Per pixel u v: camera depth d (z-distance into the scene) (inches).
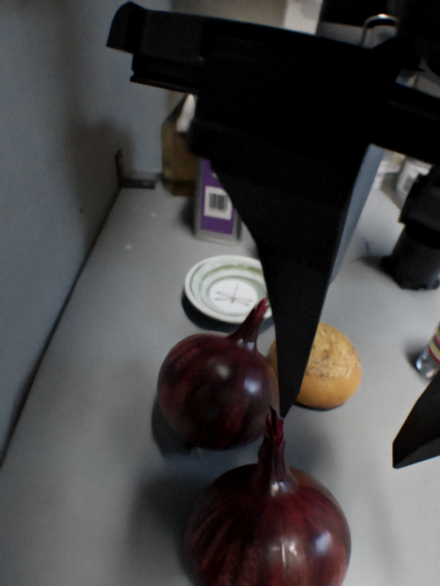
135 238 15.13
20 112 7.83
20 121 7.90
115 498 7.11
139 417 8.69
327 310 12.68
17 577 5.53
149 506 7.08
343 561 4.61
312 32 39.26
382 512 7.36
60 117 10.33
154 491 7.34
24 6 6.80
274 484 5.15
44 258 10.07
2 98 6.93
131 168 22.29
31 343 9.39
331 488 7.75
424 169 32.05
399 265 14.12
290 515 4.75
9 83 7.10
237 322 10.52
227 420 6.49
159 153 36.49
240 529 4.64
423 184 11.28
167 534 6.68
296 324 3.01
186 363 6.86
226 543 4.56
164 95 37.29
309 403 9.02
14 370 8.41
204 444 6.88
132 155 22.32
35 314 9.61
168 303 12.10
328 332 9.81
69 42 10.13
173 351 7.44
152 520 6.86
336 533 4.76
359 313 12.73
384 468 8.21
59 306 11.42
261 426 6.94
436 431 3.15
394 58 2.10
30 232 9.06
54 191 10.47
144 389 9.35
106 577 5.90
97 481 7.34
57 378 9.28
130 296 12.18
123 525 6.71
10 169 7.72
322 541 4.54
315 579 4.24
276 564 4.24
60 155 10.68
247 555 4.36
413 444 3.43
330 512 5.02
